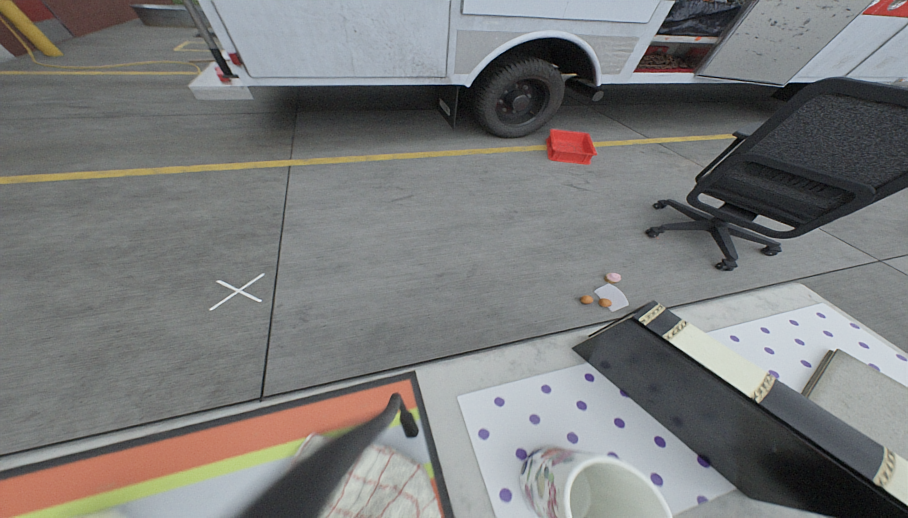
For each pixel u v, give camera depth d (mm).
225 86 1680
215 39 4716
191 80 3145
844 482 204
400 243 1477
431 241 1502
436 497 270
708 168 1407
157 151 2001
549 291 1307
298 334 1085
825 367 379
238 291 1207
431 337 1108
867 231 1810
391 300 1221
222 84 1694
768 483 256
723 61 2169
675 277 1419
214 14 1368
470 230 1586
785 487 244
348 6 1447
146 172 1805
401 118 2711
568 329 1179
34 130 2114
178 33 4883
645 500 209
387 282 1289
